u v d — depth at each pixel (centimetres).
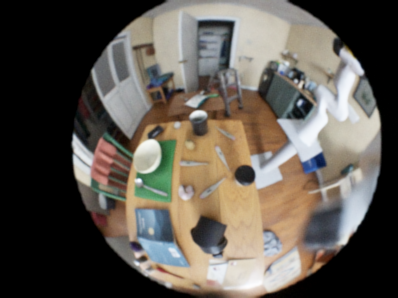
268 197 94.0
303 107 113.5
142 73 103.9
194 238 14.6
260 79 222.6
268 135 149.1
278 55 148.6
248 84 238.3
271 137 147.4
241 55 161.8
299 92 105.4
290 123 58.2
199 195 29.4
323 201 81.0
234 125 49.9
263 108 195.8
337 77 12.1
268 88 186.8
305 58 86.5
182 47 84.2
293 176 110.5
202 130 39.9
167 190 27.8
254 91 247.6
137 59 65.8
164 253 11.1
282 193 96.7
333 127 79.2
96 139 46.8
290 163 122.3
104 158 21.1
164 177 30.3
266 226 73.3
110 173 25.8
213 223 18.1
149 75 125.1
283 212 82.2
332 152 83.2
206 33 154.8
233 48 143.7
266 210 84.9
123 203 56.4
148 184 27.2
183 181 31.4
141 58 74.6
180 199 27.4
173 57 138.8
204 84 247.4
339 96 16.6
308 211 77.9
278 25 63.7
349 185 27.9
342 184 39.4
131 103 103.8
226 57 267.3
